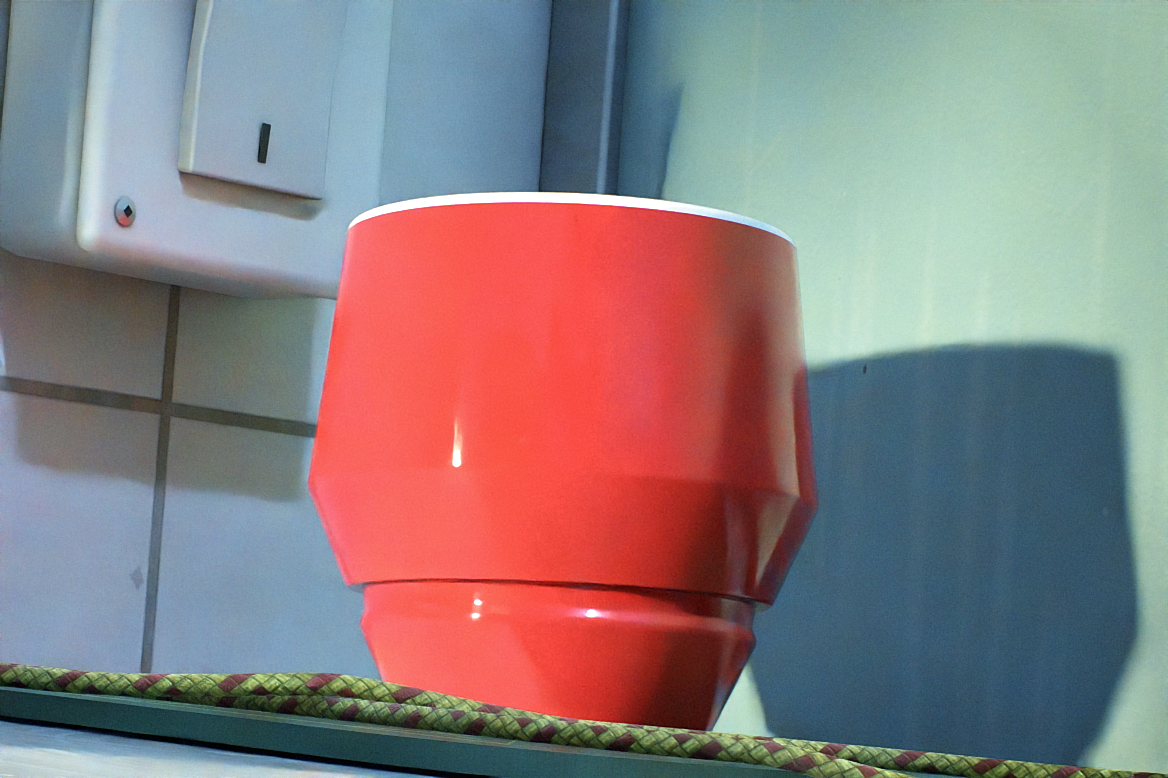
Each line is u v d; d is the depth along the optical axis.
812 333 0.831
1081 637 0.762
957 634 0.789
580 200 0.677
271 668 0.846
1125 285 0.761
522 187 0.899
